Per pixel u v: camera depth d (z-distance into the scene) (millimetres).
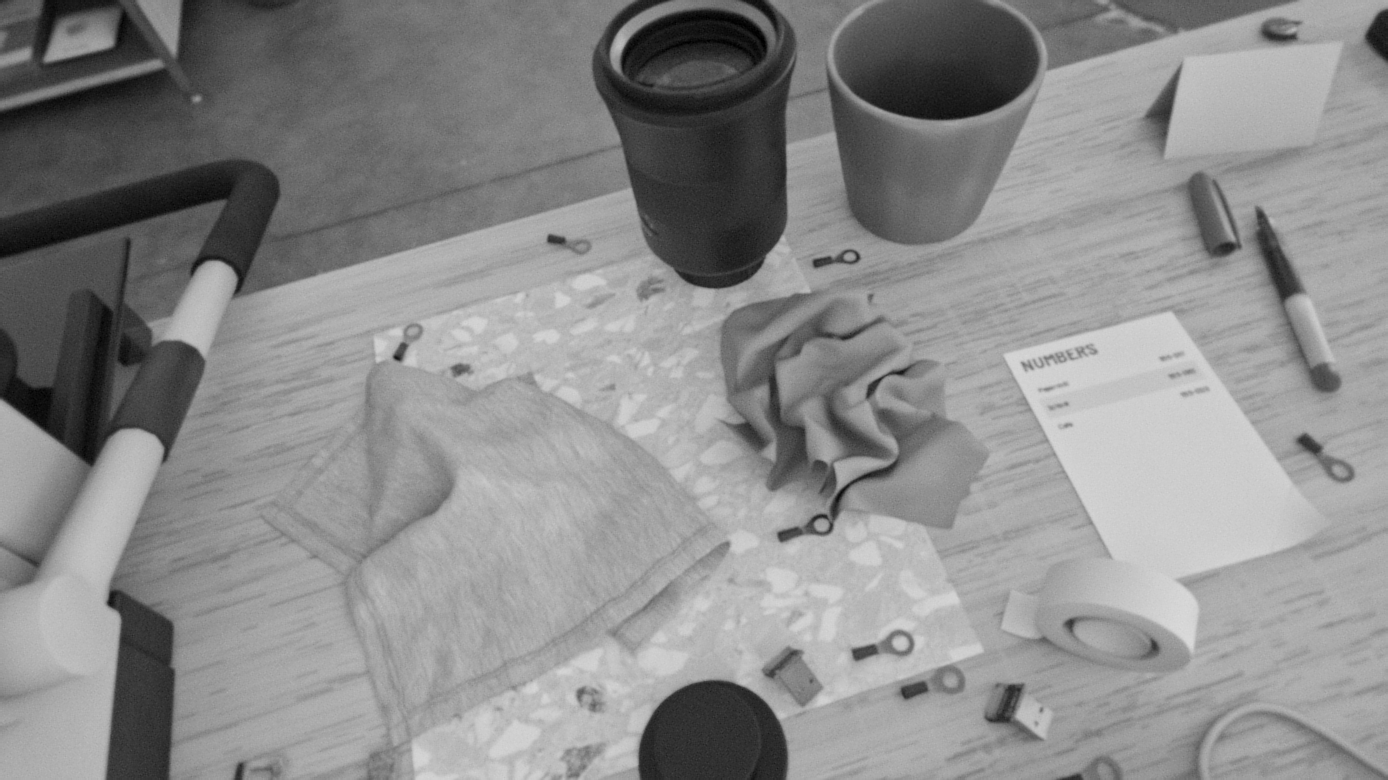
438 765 364
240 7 2523
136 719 359
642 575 391
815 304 412
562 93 2147
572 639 385
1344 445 400
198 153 2169
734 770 320
